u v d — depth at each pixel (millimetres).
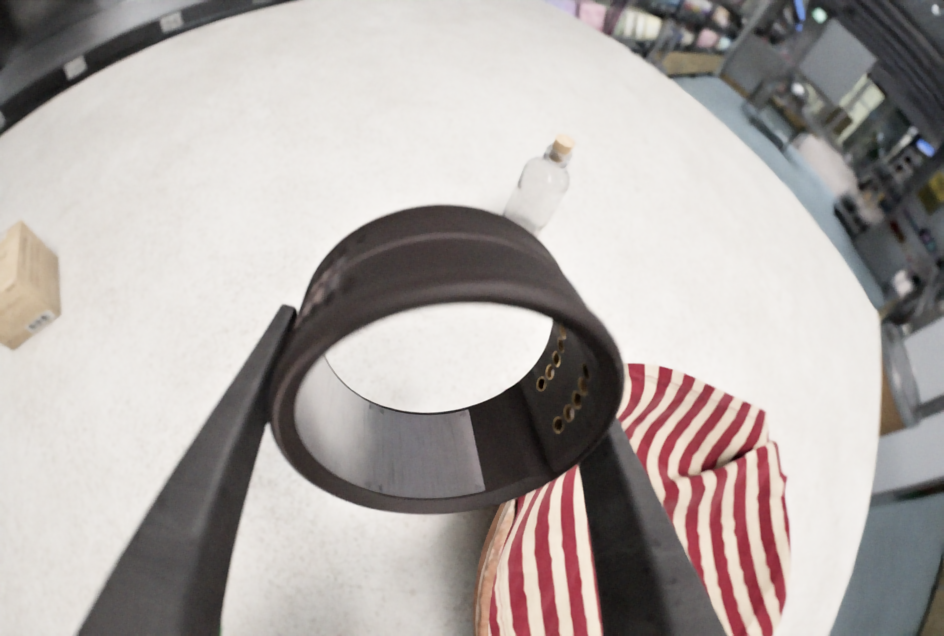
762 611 145
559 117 429
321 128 332
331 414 81
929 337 664
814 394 317
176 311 220
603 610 55
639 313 304
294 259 259
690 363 292
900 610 757
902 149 3010
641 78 600
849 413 322
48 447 148
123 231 236
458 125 373
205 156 289
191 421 192
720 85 3488
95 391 179
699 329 313
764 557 169
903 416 595
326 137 327
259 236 262
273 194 283
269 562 167
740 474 194
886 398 658
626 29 1773
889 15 2359
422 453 93
